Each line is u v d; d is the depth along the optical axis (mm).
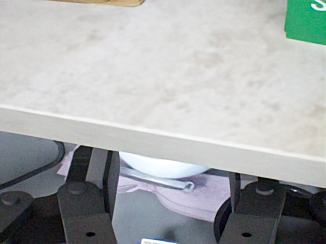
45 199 226
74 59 218
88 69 215
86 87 211
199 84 207
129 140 210
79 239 193
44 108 209
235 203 234
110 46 219
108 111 205
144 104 205
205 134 197
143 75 211
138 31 221
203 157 208
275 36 214
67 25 226
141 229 616
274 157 195
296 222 216
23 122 218
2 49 223
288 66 207
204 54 213
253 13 220
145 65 213
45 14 229
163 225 615
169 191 628
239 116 199
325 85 202
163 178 615
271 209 212
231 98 203
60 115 207
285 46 211
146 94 207
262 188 219
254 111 200
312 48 209
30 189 651
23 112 211
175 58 213
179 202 626
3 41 225
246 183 228
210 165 212
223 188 629
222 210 514
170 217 619
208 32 217
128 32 221
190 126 199
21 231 218
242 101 202
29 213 217
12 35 226
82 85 212
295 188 517
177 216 619
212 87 206
